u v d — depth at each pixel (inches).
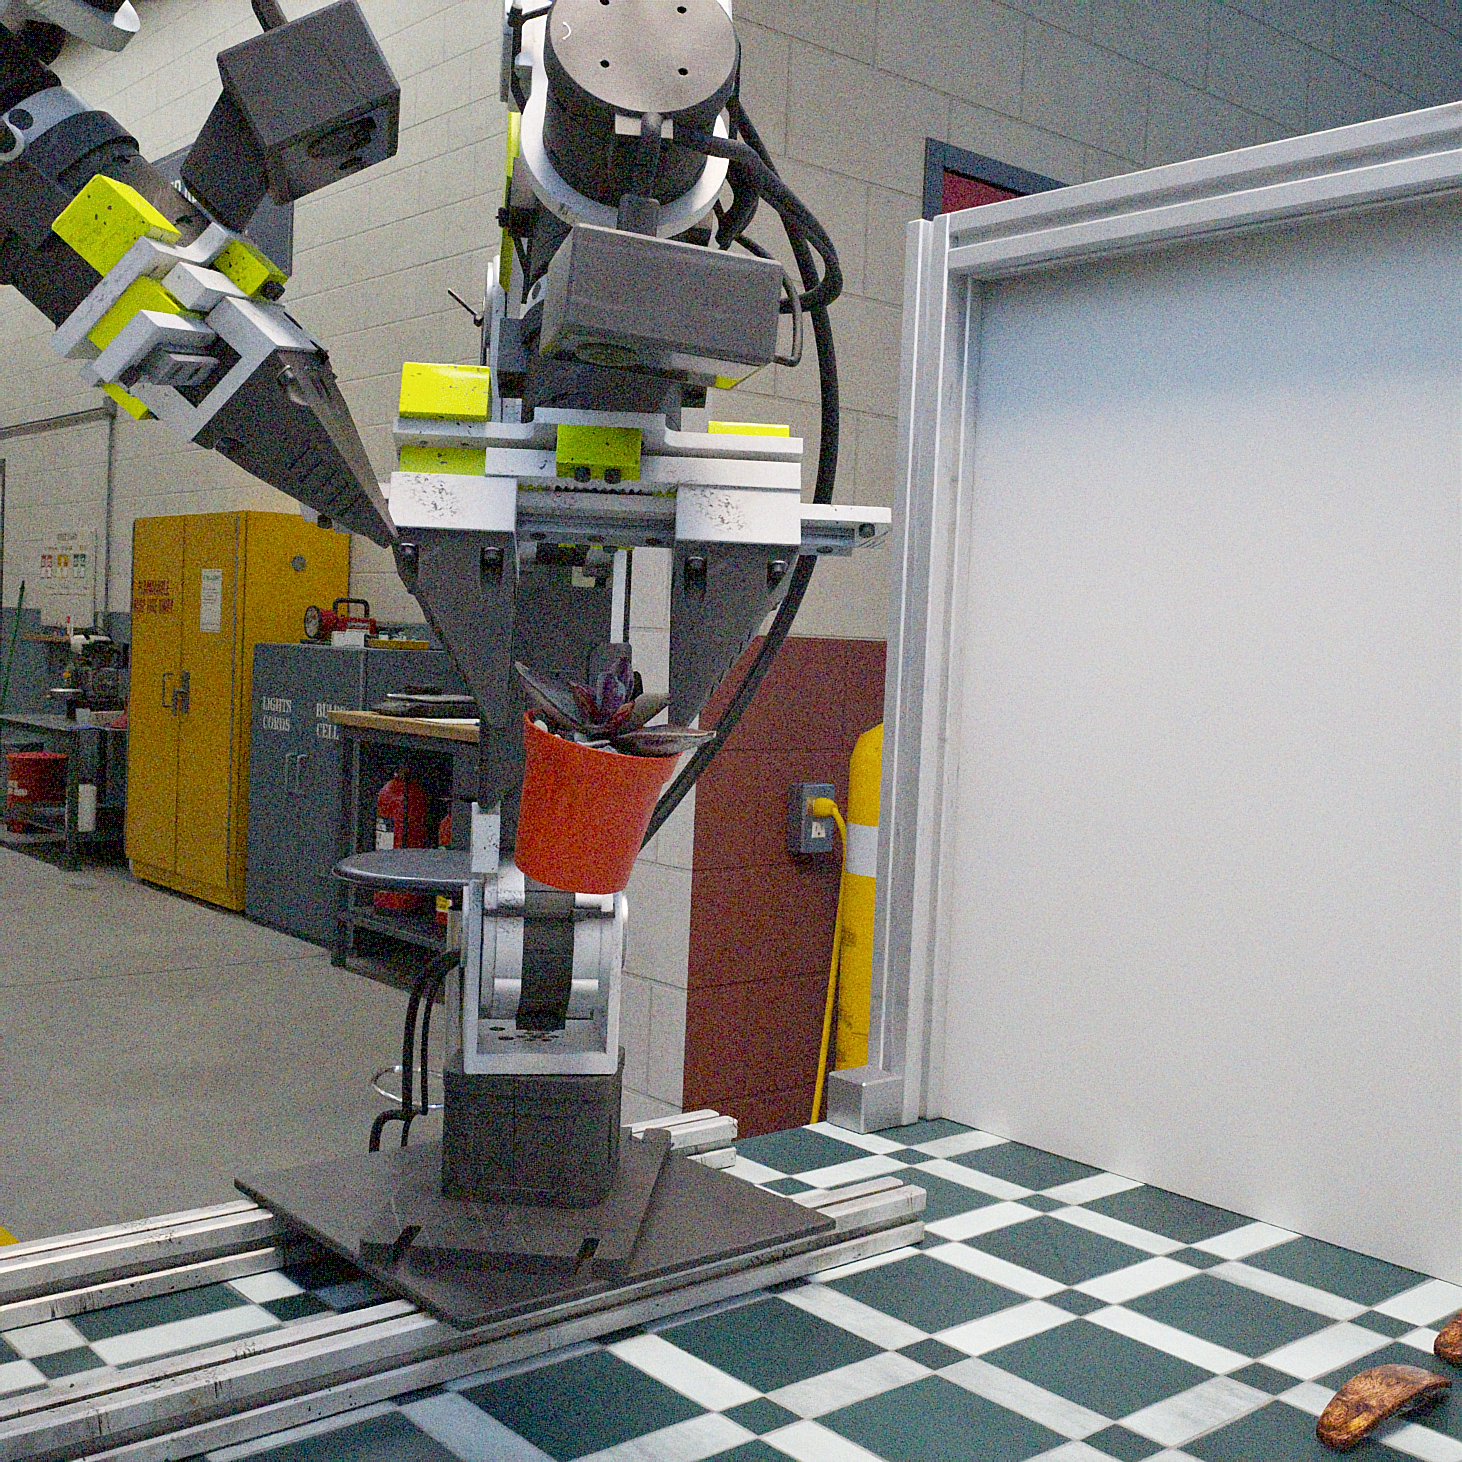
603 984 32.94
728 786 113.12
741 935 114.76
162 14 338.73
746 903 114.87
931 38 121.24
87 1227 129.96
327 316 285.43
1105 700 43.05
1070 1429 28.59
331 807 244.09
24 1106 160.95
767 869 115.95
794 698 116.58
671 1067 113.09
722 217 24.99
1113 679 42.87
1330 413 38.34
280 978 223.68
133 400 20.51
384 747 240.68
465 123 252.46
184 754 281.40
